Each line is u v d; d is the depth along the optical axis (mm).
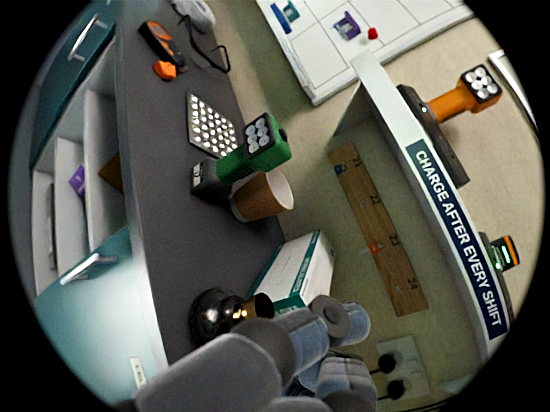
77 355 419
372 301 525
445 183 312
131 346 312
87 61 554
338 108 617
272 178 525
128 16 463
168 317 282
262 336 63
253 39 795
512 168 415
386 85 366
